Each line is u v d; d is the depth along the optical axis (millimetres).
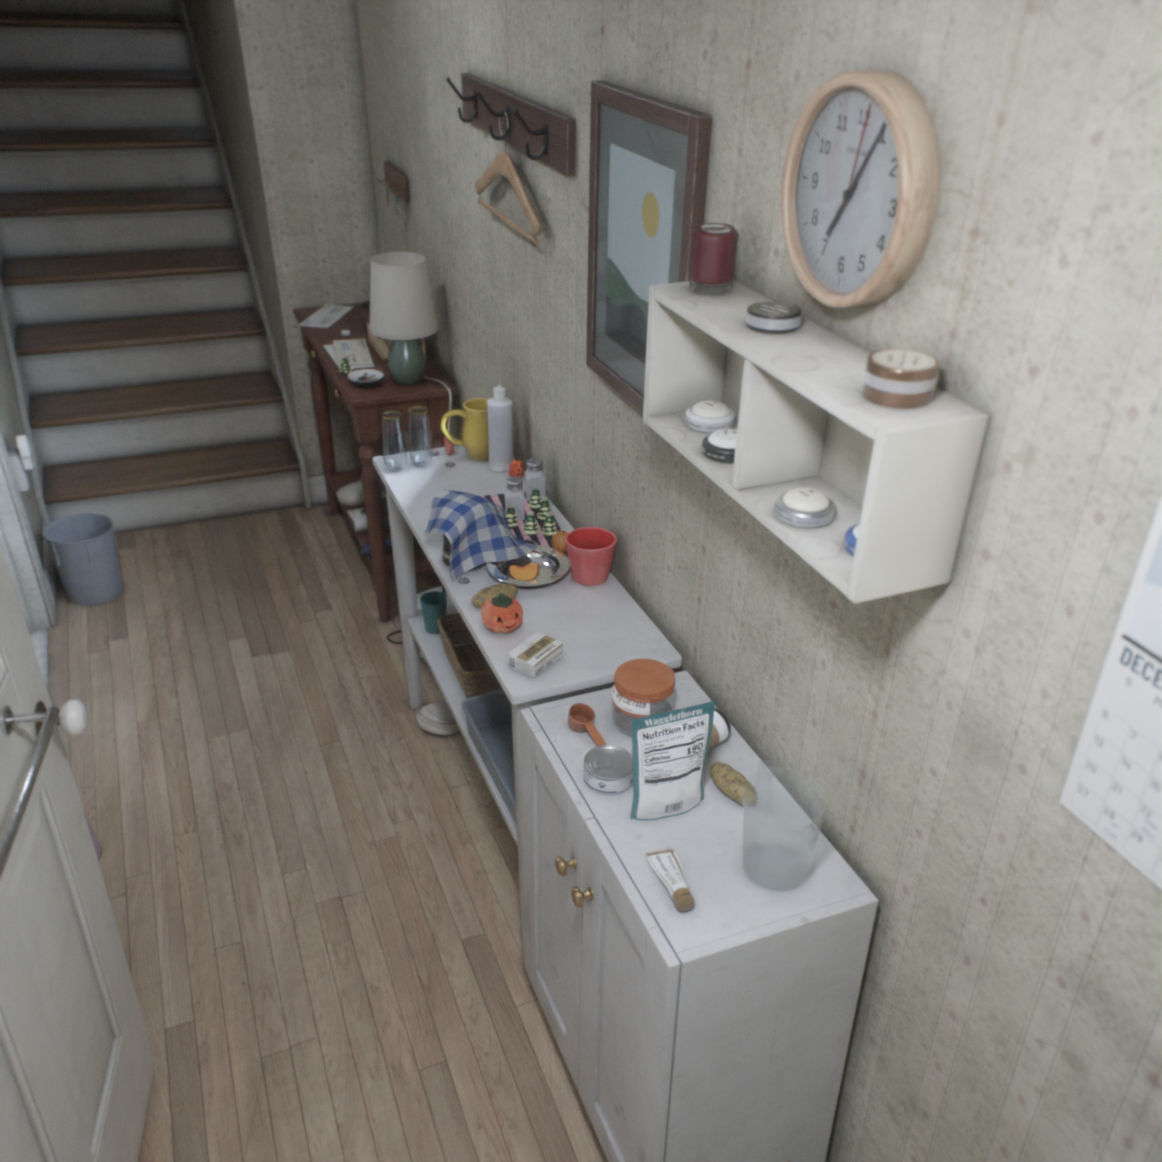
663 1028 1575
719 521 1884
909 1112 1684
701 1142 1764
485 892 2647
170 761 3048
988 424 1233
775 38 1481
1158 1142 1221
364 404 3211
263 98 3629
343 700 3290
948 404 1251
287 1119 2160
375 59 3492
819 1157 1937
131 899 2628
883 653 1505
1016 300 1165
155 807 2893
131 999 2101
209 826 2834
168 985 2421
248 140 3864
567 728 1941
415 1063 2259
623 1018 1777
